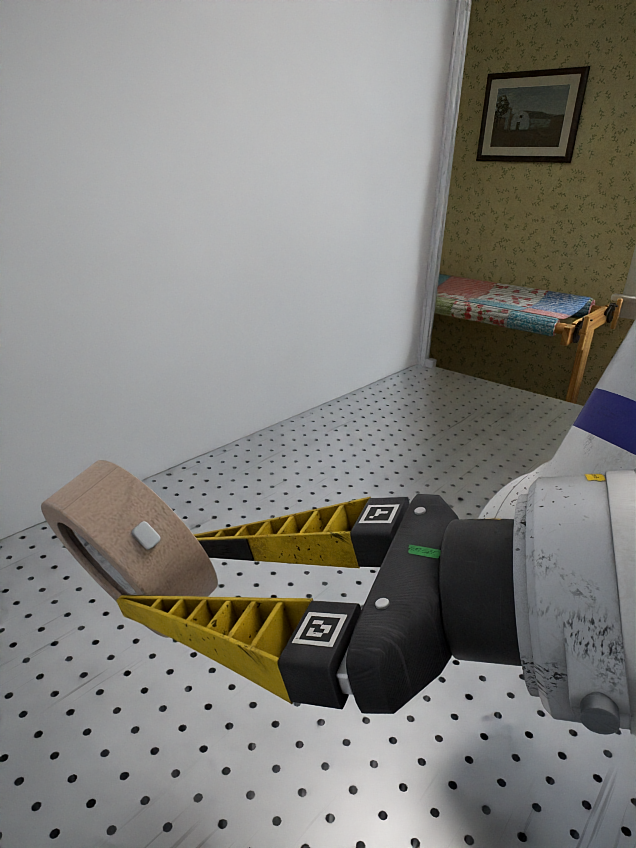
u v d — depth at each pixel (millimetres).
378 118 912
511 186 2522
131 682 468
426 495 297
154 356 719
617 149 2224
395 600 223
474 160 2592
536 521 203
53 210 574
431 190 1092
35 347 601
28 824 367
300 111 783
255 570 602
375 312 1070
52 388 629
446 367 3014
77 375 647
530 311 2240
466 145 2595
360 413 995
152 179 646
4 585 569
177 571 308
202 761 408
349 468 812
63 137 561
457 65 1006
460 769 409
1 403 591
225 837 363
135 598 294
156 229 668
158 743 420
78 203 591
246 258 787
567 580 188
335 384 1040
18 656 489
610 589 182
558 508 204
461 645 223
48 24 523
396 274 1086
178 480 766
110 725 432
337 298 969
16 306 574
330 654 214
